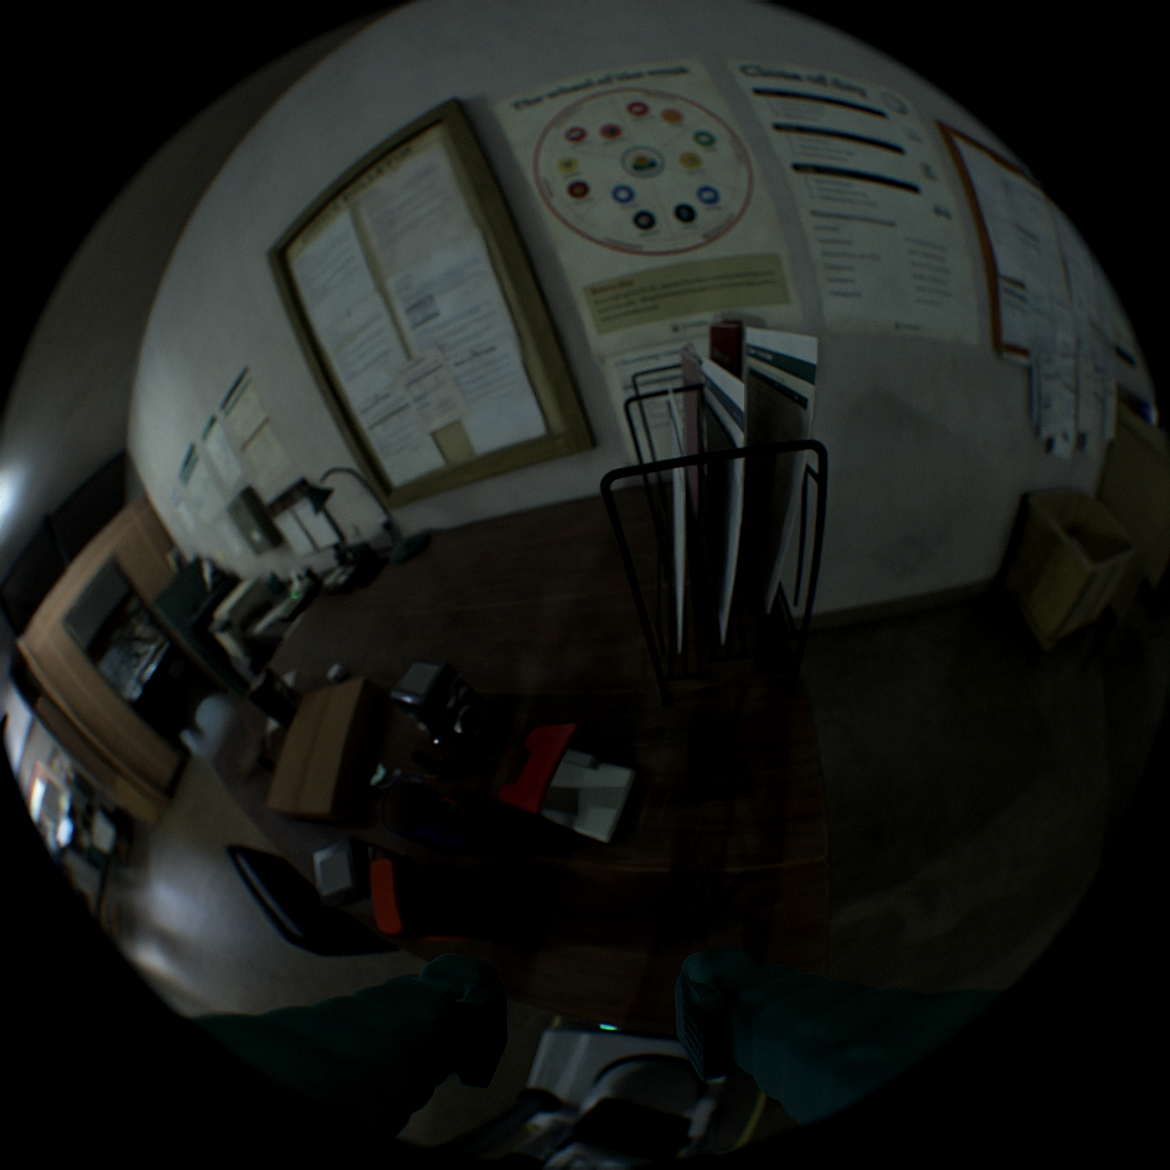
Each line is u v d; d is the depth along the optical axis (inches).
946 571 36.79
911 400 24.88
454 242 23.30
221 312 25.49
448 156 15.86
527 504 44.44
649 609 23.76
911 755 27.94
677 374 30.90
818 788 11.31
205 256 16.43
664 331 28.29
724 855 10.73
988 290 10.62
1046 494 19.69
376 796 17.29
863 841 23.59
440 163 16.36
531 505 44.44
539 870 12.33
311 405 37.98
